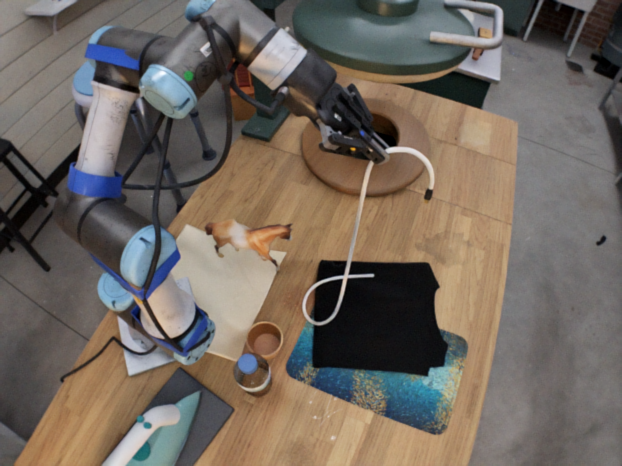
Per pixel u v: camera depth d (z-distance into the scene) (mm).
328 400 697
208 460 624
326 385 712
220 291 830
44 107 1795
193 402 651
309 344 761
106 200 423
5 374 1403
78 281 1707
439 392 701
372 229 931
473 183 1026
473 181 1031
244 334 772
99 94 384
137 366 713
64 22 1689
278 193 996
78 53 1872
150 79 328
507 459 1258
